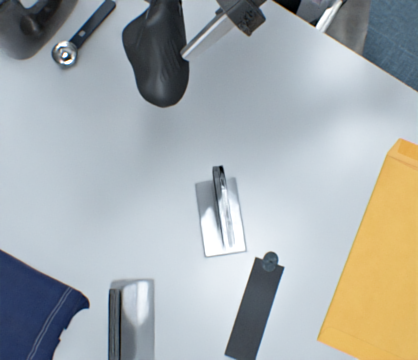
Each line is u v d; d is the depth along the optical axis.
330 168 0.742
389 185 0.736
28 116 0.759
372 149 0.748
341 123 0.756
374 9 1.572
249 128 0.754
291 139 0.751
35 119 0.758
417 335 0.695
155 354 0.692
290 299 0.706
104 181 0.739
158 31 0.451
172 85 0.472
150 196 0.735
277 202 0.732
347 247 0.720
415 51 1.544
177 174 0.741
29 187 0.737
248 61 0.775
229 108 0.761
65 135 0.753
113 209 0.731
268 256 0.713
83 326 0.699
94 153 0.747
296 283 0.710
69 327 0.699
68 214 0.730
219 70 0.772
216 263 0.716
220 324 0.699
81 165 0.744
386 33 1.556
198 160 0.745
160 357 0.691
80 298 0.692
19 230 0.725
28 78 0.770
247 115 0.758
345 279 0.710
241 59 0.776
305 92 0.765
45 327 0.673
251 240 0.722
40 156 0.746
